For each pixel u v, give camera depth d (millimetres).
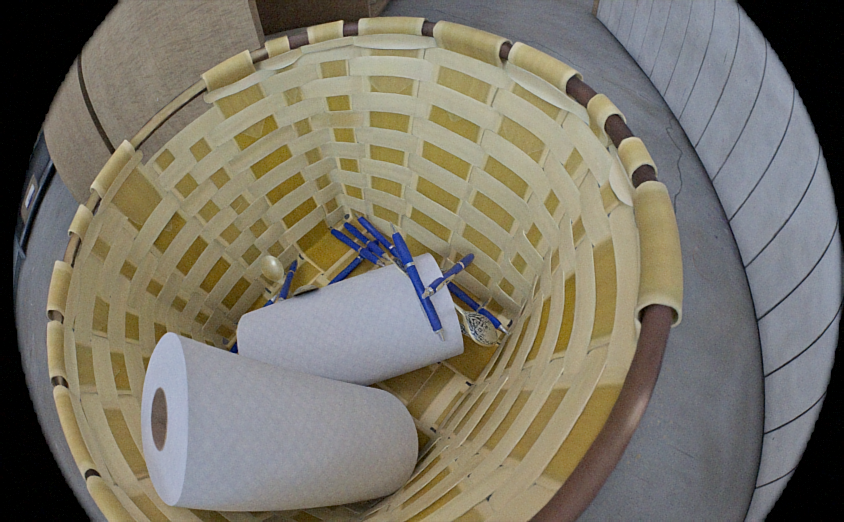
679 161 651
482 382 394
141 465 170
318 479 212
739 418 372
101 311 236
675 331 461
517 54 270
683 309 477
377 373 358
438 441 358
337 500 240
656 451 376
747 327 450
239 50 356
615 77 827
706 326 460
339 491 233
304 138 429
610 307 217
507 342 410
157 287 335
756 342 433
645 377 136
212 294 420
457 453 280
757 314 449
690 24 500
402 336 346
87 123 388
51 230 658
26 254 643
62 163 464
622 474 368
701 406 397
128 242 284
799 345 288
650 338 147
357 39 334
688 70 608
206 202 370
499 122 339
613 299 217
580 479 119
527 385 273
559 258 306
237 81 326
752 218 469
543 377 253
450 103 357
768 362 387
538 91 289
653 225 173
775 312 386
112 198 253
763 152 391
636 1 745
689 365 432
